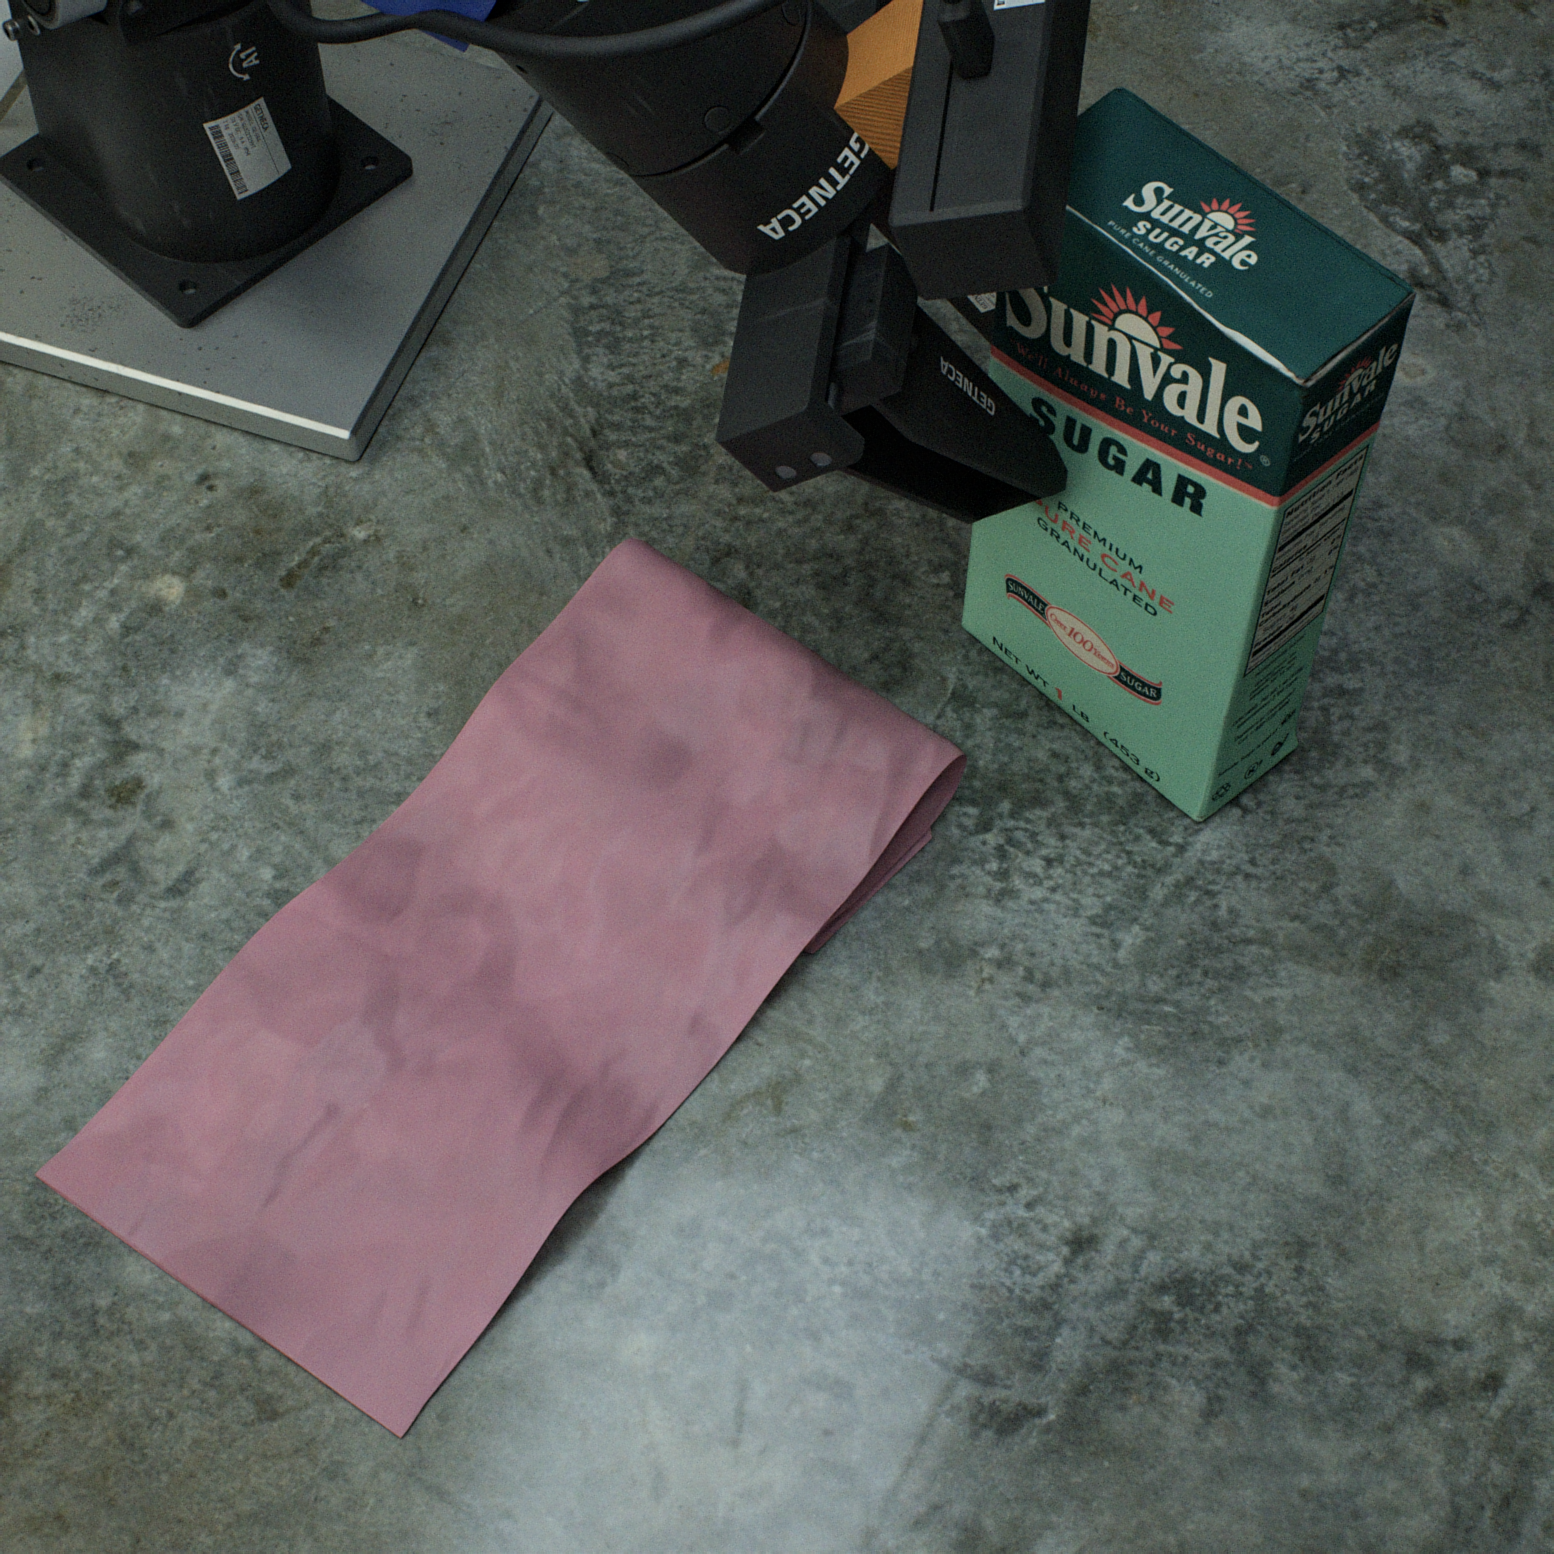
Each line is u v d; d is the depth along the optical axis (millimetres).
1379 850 797
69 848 794
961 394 710
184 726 816
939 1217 737
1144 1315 724
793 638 833
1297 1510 697
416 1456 703
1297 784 808
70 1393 711
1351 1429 708
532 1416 709
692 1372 715
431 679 825
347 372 868
